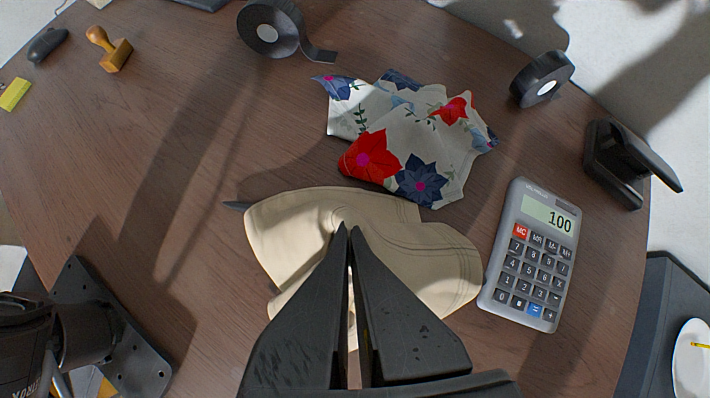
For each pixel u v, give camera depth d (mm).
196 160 250
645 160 189
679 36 169
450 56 308
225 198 237
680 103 216
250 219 216
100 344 152
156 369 169
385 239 146
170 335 192
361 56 301
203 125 264
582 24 241
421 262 140
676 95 214
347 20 326
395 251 140
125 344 173
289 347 50
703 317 340
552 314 192
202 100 276
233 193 239
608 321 202
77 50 325
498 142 265
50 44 314
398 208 236
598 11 215
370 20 328
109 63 276
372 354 52
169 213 230
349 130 257
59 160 247
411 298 66
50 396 324
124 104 276
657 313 353
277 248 178
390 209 236
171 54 306
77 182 237
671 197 319
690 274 395
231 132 261
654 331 340
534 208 222
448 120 242
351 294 132
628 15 194
